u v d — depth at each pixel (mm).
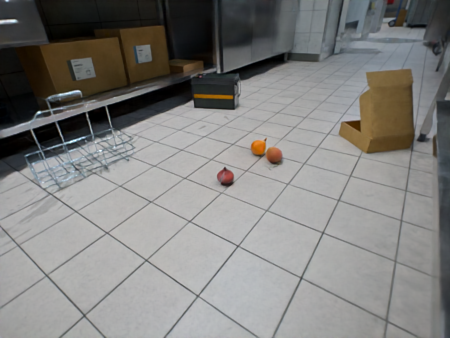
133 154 1345
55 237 852
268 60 3706
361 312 599
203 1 2083
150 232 853
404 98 1203
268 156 1175
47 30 1715
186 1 2174
